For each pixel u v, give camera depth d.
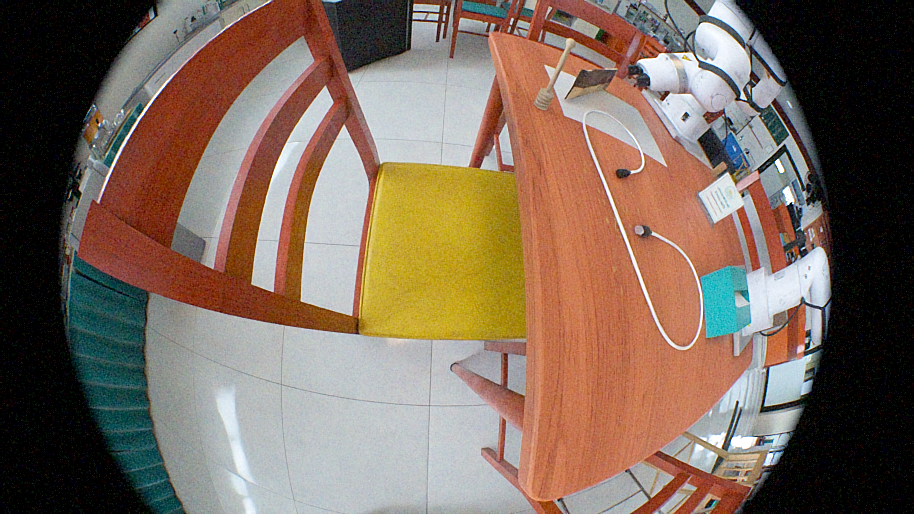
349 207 1.003
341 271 0.915
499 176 0.585
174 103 0.066
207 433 0.555
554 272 0.193
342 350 0.823
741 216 0.393
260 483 0.541
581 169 0.238
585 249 0.205
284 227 0.256
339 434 0.715
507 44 0.335
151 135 0.054
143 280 0.062
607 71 0.261
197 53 0.062
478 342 0.895
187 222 0.861
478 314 0.470
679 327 0.194
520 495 0.689
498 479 0.715
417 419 0.777
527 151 0.233
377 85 1.298
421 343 0.870
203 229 0.869
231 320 0.775
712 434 0.768
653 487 0.526
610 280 0.199
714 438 0.749
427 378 0.832
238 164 1.011
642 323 0.189
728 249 0.271
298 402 0.729
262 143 0.193
